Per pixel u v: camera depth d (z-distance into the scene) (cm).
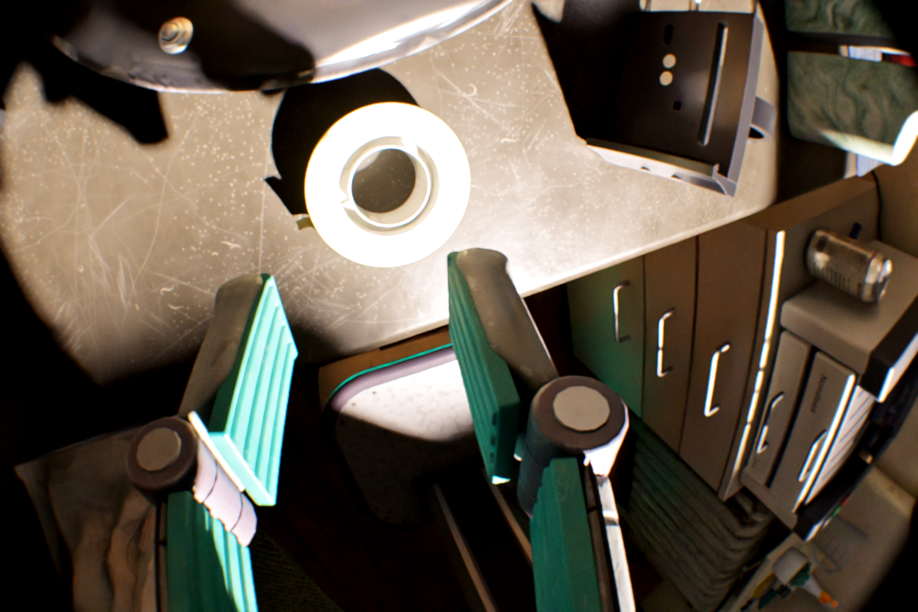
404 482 85.2
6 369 12.4
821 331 40.8
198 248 14.6
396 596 143.4
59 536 34.9
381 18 11.8
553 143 17.6
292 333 17.1
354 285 17.2
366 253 15.0
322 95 14.1
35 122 10.0
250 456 6.6
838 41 16.8
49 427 14.2
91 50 8.7
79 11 7.9
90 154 11.6
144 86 10.4
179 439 5.6
